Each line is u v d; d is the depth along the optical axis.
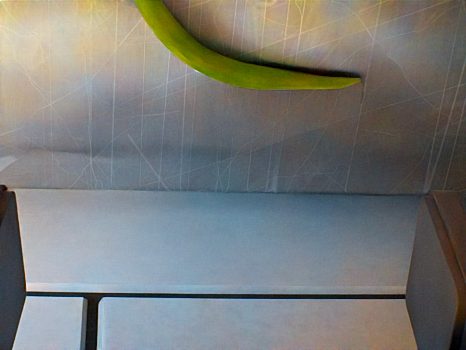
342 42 0.340
